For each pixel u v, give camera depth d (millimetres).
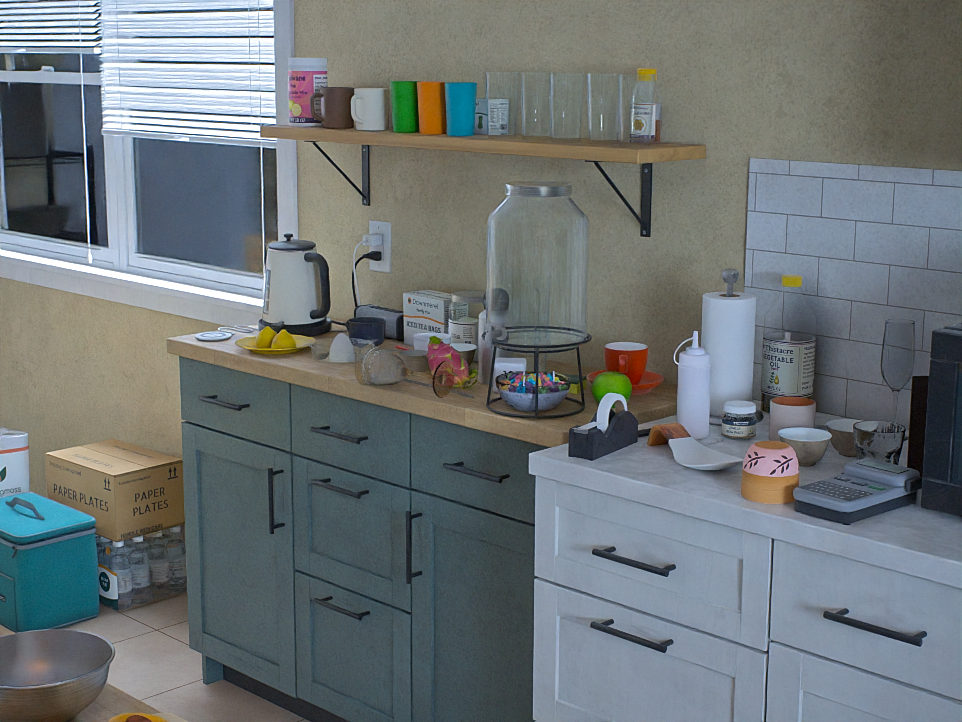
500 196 3542
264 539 3631
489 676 3136
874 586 2247
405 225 3787
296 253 3724
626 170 3267
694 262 3174
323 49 3914
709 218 3131
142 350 4718
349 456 3347
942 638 2179
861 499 2299
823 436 2634
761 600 2397
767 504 2394
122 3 4543
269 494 3507
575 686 2725
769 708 2415
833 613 2261
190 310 4477
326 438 3396
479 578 3116
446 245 3693
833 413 2976
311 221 4046
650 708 2605
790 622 2363
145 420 4762
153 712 1637
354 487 3350
